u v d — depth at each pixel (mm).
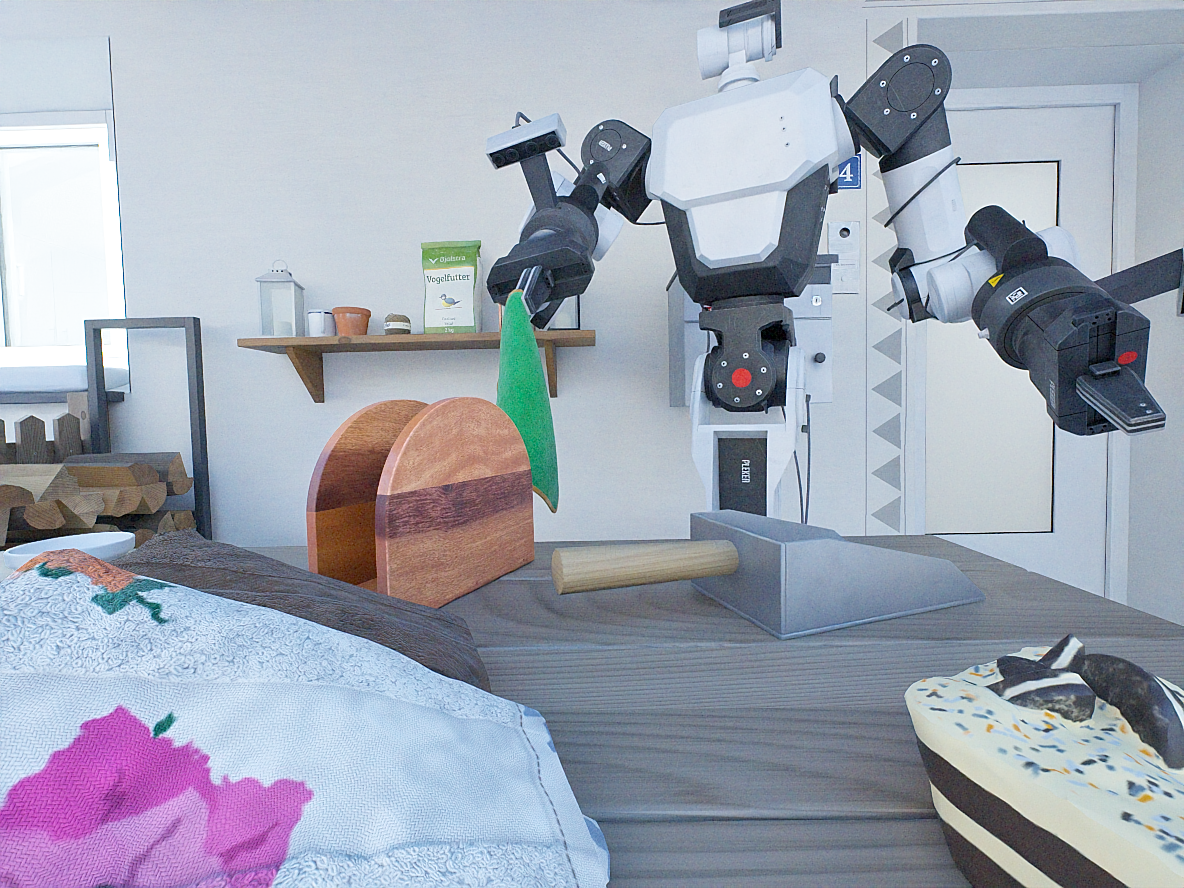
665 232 1697
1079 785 104
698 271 817
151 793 101
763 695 215
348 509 327
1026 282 478
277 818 102
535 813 124
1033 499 2136
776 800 157
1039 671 130
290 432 1747
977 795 120
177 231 1723
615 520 1742
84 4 1696
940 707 133
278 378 1739
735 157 750
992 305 502
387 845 102
